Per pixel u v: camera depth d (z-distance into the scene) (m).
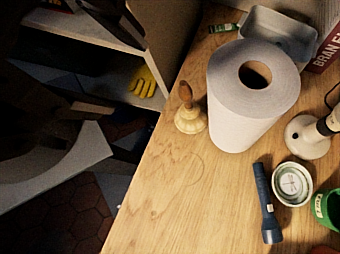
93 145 0.497
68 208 1.029
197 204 0.356
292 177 0.399
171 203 0.350
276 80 0.221
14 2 0.057
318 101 0.503
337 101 0.514
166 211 0.343
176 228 0.335
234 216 0.358
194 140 0.405
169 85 0.498
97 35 0.356
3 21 0.056
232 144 0.326
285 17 0.433
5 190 0.428
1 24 0.056
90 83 0.663
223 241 0.339
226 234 0.344
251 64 0.234
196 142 0.404
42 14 0.354
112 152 0.498
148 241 0.321
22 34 0.518
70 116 0.099
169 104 0.428
